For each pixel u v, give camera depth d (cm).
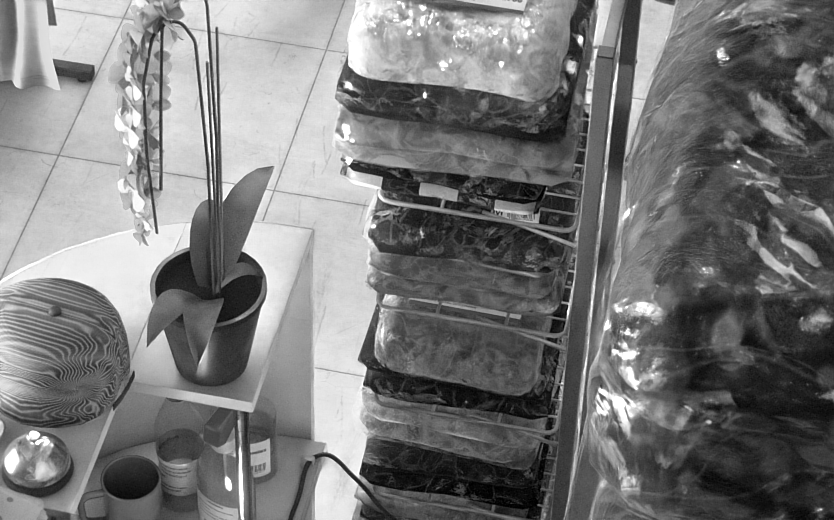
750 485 100.1
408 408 331.5
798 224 100.4
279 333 304.5
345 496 438.2
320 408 453.0
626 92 329.6
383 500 349.0
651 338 97.5
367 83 298.2
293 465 337.6
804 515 100.6
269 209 490.3
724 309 96.6
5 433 289.9
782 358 96.2
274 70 520.5
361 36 293.6
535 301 317.4
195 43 261.3
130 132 267.6
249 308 289.6
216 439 312.3
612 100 516.4
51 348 285.4
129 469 327.7
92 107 510.7
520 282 315.9
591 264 306.9
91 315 288.8
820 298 97.4
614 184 341.3
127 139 271.7
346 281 476.5
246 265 288.6
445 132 300.5
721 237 99.3
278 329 303.4
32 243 481.8
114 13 532.8
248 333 290.6
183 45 525.6
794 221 100.5
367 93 297.7
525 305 317.3
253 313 287.4
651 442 100.7
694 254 98.9
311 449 339.8
